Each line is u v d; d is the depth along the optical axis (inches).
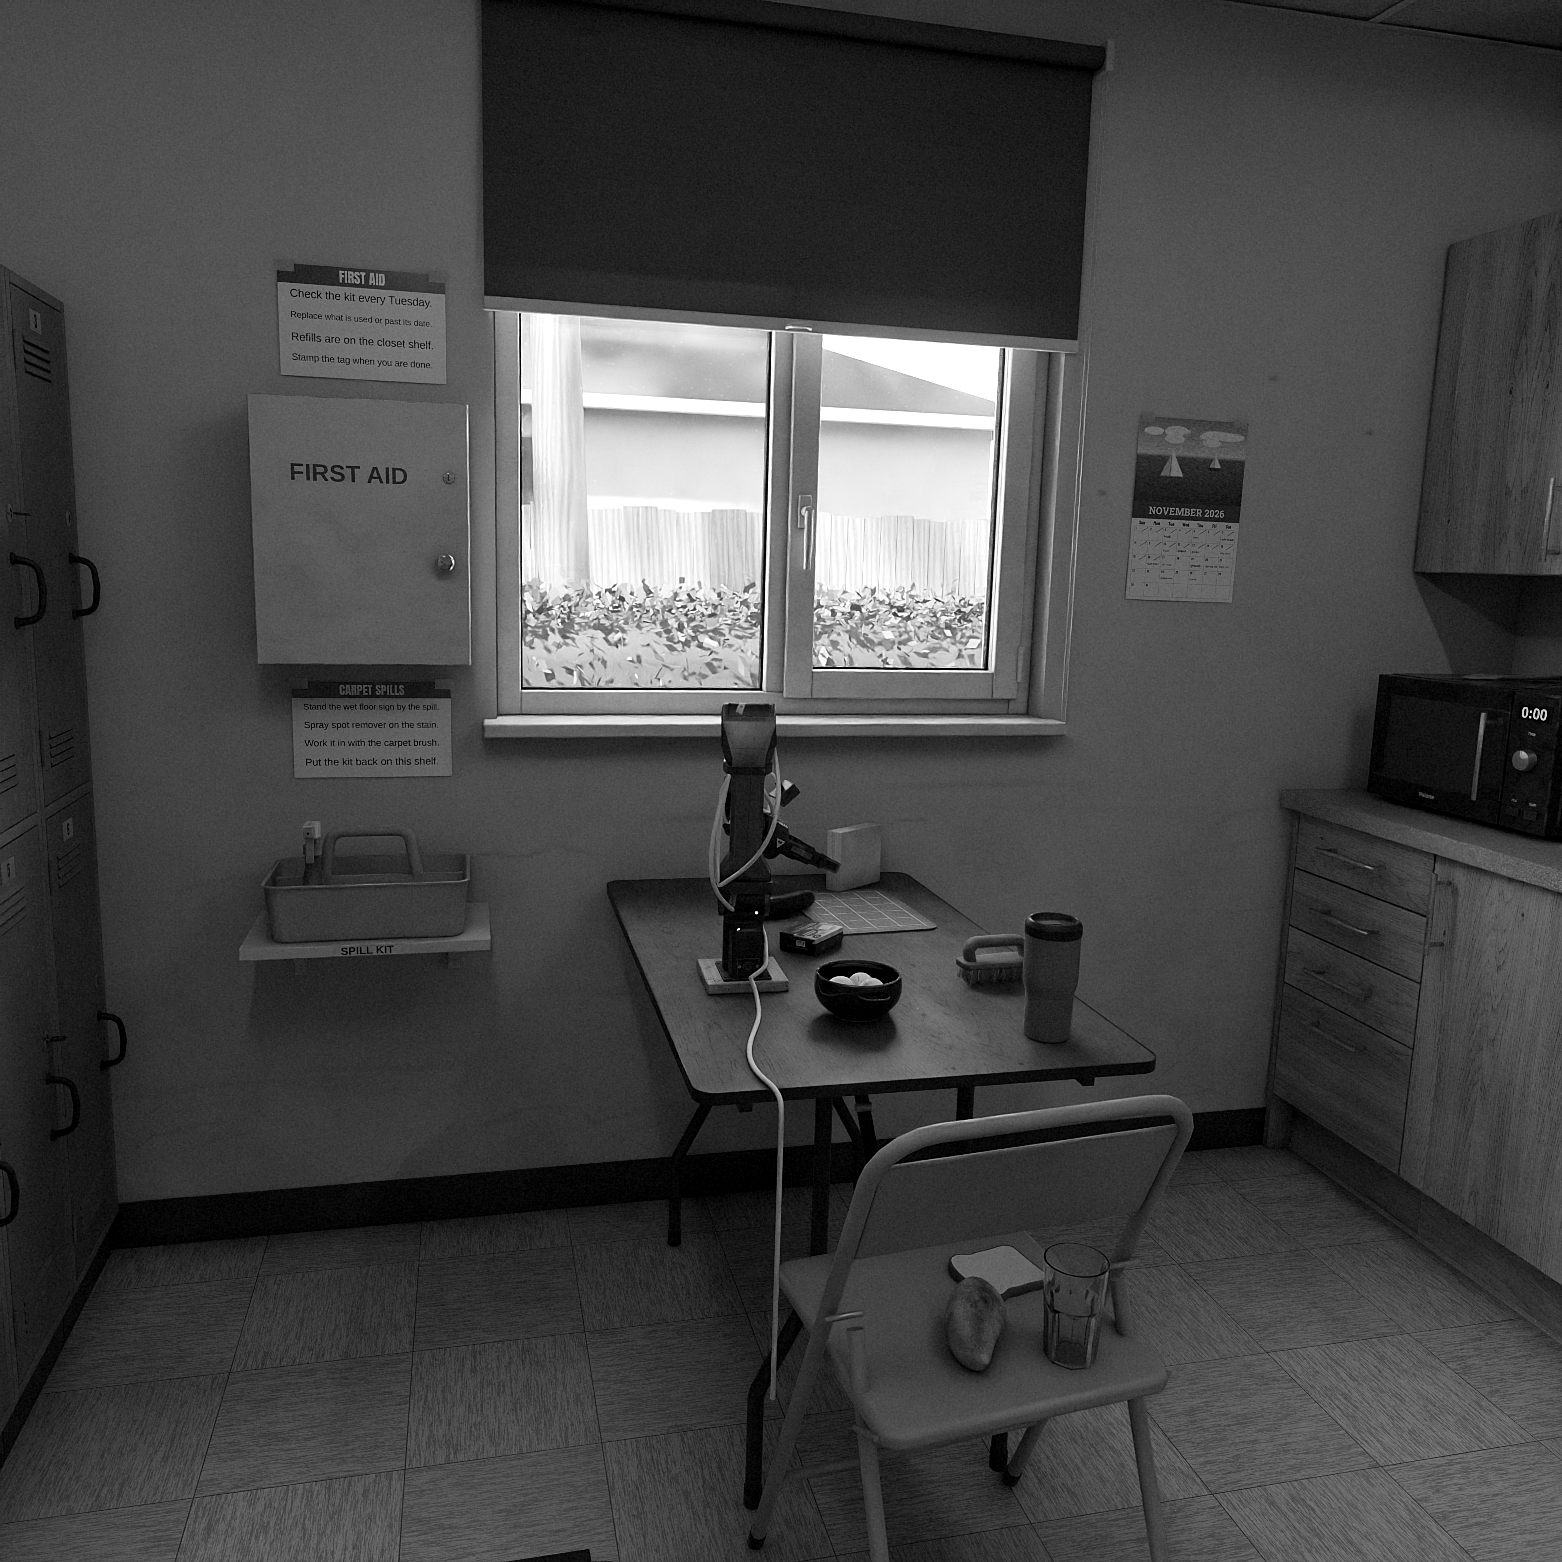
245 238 91.69
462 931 94.44
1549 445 103.64
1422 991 104.09
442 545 92.64
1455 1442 83.09
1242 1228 109.57
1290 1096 121.06
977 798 112.54
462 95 93.48
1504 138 113.99
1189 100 106.54
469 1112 106.37
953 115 101.57
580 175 95.66
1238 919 120.99
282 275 92.48
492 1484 76.86
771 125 98.36
